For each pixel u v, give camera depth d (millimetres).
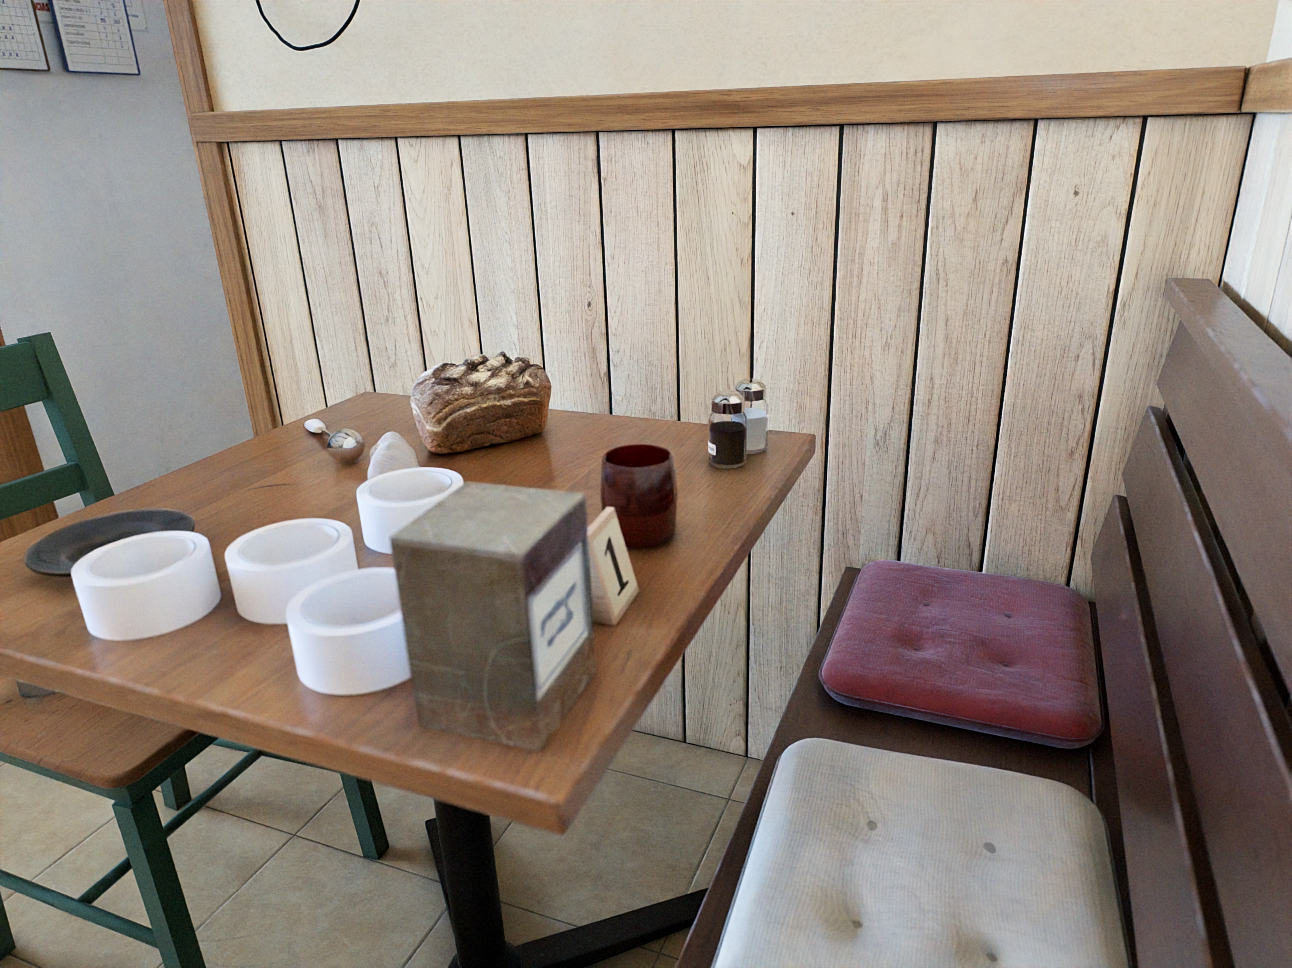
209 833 1526
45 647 697
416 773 561
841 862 808
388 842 1495
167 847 1067
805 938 731
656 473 799
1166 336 1159
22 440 2355
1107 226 1139
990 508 1328
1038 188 1152
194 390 2851
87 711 1095
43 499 1282
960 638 1146
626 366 1467
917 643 1152
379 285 1592
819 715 1073
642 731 1741
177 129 2687
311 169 1557
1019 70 1113
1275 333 858
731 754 1678
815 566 1470
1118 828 890
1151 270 1139
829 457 1392
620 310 1435
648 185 1343
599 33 1289
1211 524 1011
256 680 647
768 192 1282
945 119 1148
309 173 1562
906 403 1317
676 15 1241
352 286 1615
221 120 1569
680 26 1244
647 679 638
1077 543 1299
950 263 1224
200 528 901
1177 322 1149
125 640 704
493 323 1532
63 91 2361
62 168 2382
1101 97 1077
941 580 1290
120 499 981
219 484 1014
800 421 1389
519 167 1410
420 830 1519
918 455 1338
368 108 1452
